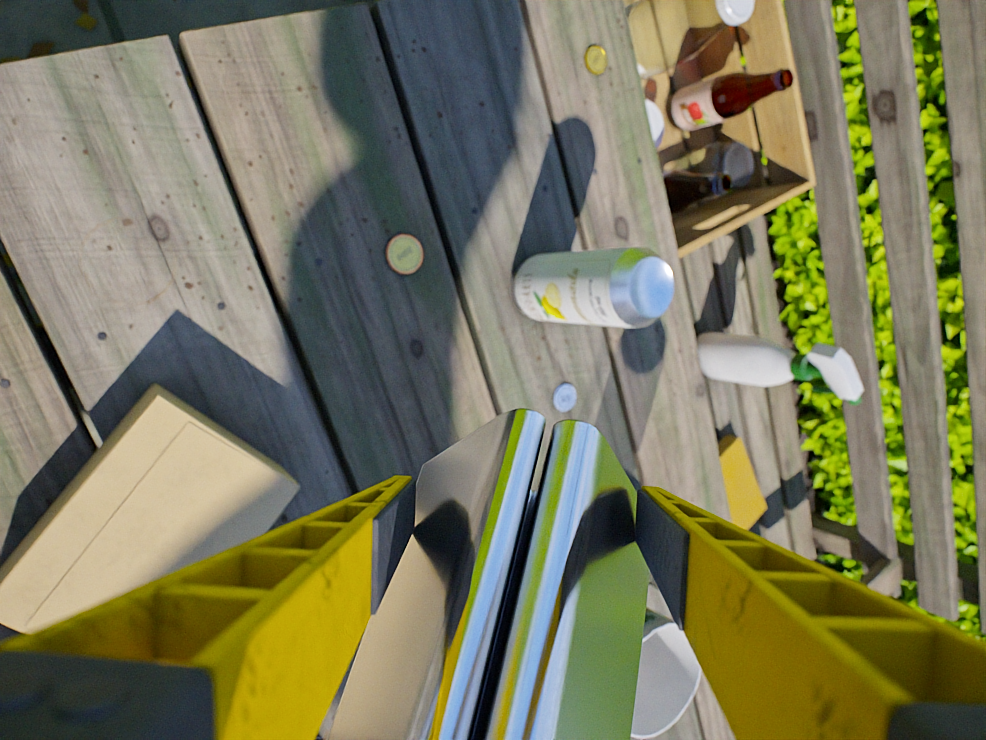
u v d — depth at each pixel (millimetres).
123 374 374
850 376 852
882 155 869
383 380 459
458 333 486
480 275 490
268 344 416
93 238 359
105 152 357
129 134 362
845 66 1452
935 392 936
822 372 871
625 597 132
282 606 63
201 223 387
